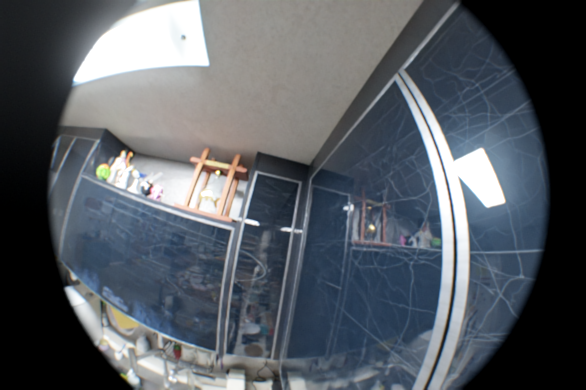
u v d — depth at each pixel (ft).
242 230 1.612
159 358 1.084
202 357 1.271
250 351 1.157
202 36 0.492
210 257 1.421
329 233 0.930
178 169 2.558
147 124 1.363
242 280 1.445
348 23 0.444
